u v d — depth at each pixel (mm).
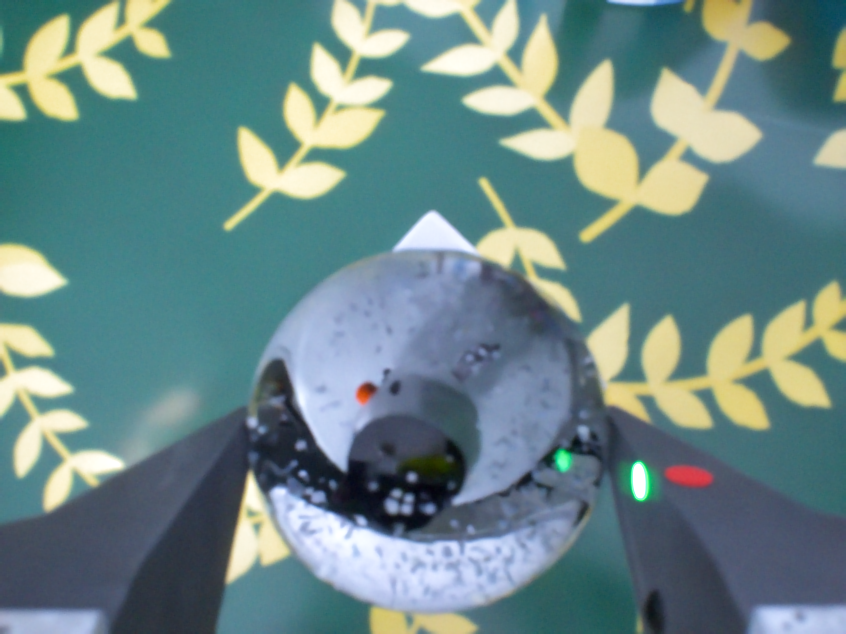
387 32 277
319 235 272
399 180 273
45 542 83
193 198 274
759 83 272
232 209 274
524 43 275
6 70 280
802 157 270
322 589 264
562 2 276
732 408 265
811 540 82
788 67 272
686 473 100
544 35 275
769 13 274
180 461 106
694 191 270
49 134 277
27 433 270
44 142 277
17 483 269
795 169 270
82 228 275
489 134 273
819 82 271
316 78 276
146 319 272
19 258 275
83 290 273
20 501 269
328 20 278
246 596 264
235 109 276
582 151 272
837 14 273
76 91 278
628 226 270
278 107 276
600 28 275
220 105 276
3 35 280
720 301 267
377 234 272
